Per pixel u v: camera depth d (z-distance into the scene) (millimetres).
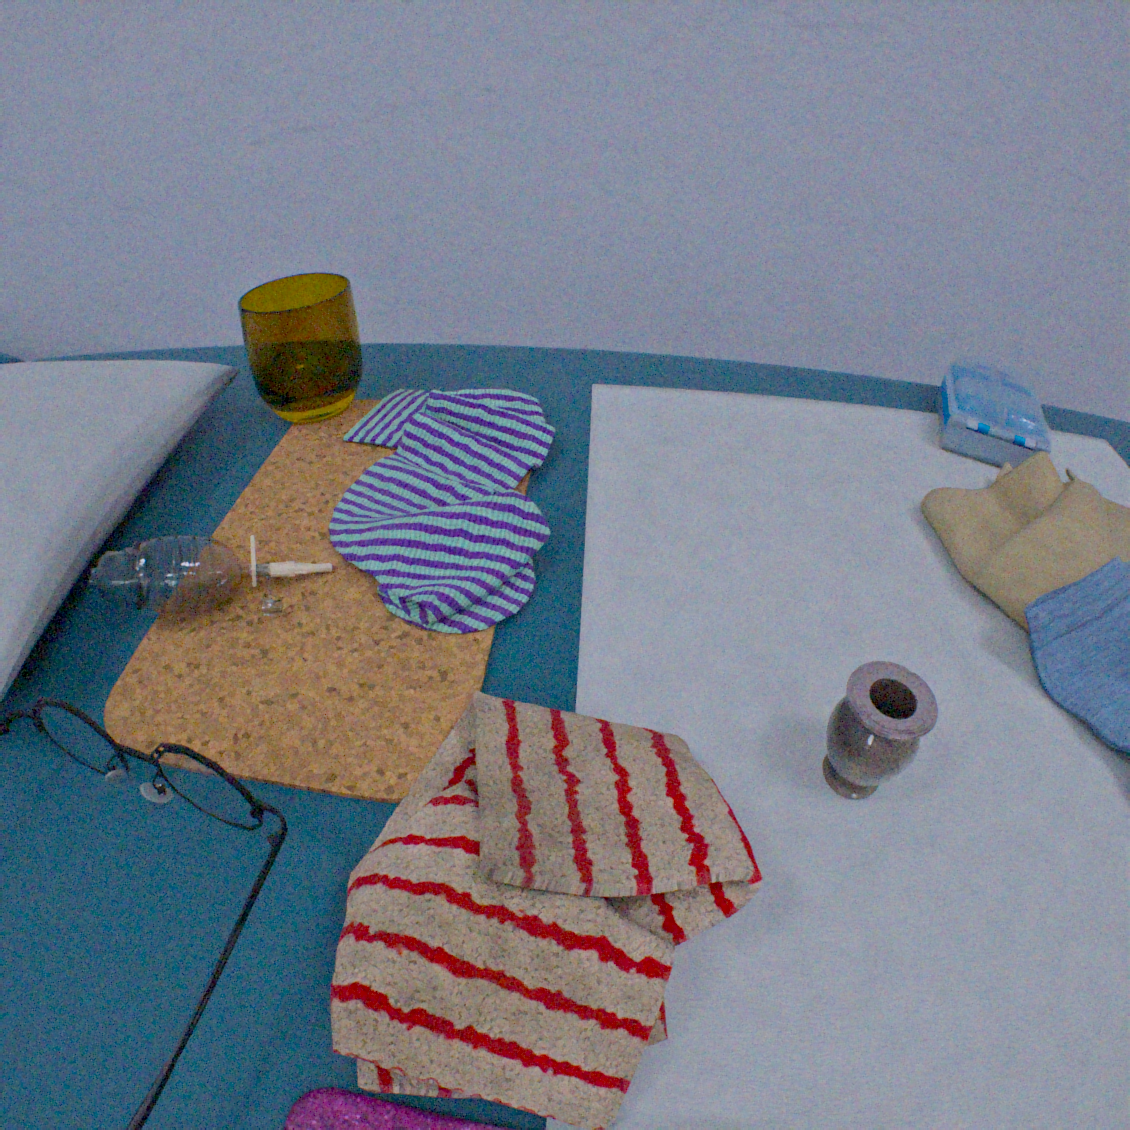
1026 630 303
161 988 191
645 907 200
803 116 477
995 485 353
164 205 580
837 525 373
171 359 562
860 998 190
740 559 351
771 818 242
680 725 275
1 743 260
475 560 326
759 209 536
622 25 450
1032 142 442
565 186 546
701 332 620
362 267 614
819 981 195
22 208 579
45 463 309
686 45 454
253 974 199
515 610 320
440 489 378
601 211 557
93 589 337
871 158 488
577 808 216
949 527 347
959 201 495
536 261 595
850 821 239
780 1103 167
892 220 520
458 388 494
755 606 325
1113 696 264
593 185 543
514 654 306
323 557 350
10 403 340
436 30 465
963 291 547
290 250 607
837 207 522
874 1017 184
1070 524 291
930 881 218
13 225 592
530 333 643
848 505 387
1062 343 555
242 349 567
